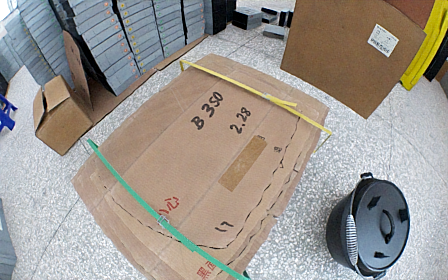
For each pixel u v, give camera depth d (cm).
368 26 38.7
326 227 42.3
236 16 104.6
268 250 44.3
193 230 38.0
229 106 56.3
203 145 49.2
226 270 31.5
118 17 52.8
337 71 63.2
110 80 65.9
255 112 55.0
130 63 70.2
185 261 34.5
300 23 57.7
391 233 25.3
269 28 102.8
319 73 70.6
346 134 63.9
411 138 62.8
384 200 31.8
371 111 63.0
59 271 33.9
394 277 30.3
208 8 85.9
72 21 35.9
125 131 52.2
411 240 36.6
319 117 56.2
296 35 63.5
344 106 72.0
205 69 63.2
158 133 51.5
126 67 69.5
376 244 26.5
